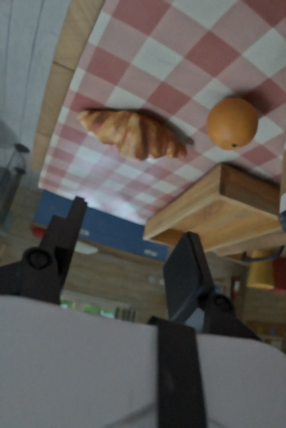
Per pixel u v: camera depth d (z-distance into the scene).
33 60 1.080
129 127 0.264
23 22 0.878
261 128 0.261
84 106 0.282
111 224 2.759
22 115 1.510
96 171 0.431
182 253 0.128
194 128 0.286
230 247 0.649
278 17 0.147
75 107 0.285
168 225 0.460
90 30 0.223
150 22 0.174
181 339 0.059
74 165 0.424
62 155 0.398
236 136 0.213
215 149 0.315
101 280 2.934
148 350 0.054
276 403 0.051
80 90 0.258
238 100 0.213
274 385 0.056
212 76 0.213
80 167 0.427
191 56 0.198
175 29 0.177
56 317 0.052
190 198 0.395
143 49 0.200
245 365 0.059
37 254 0.083
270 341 3.196
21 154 1.922
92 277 2.891
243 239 0.459
